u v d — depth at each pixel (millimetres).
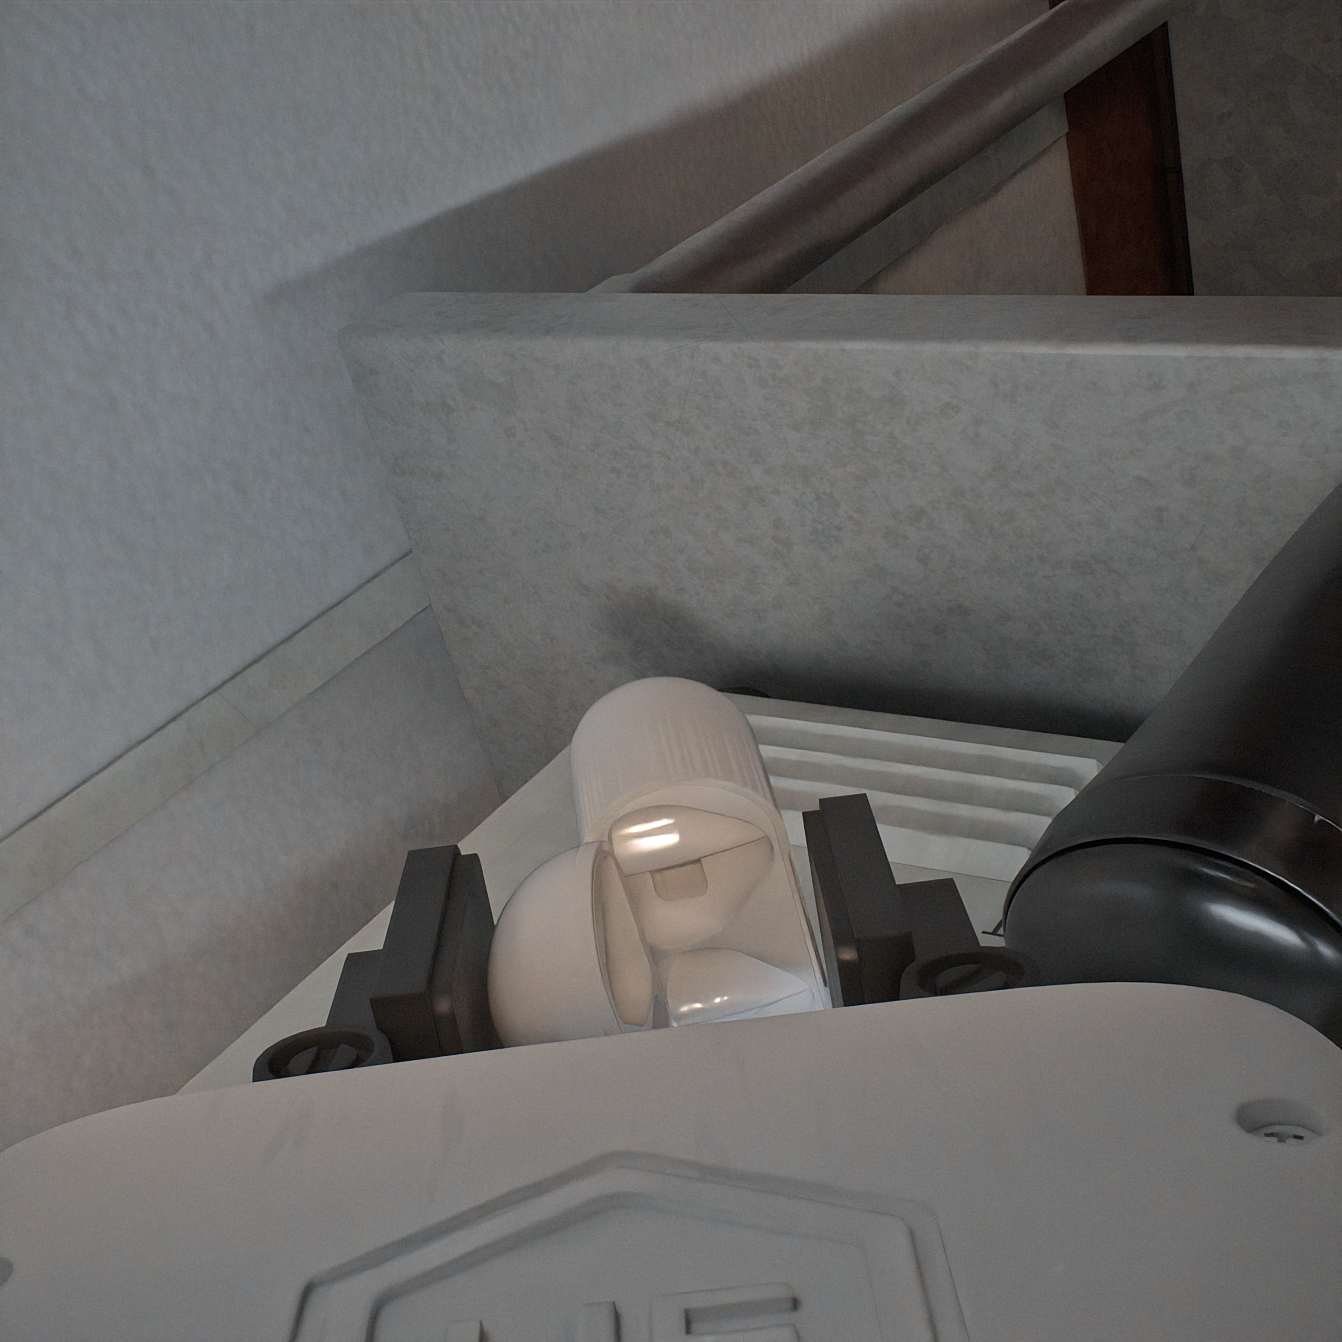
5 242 663
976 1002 147
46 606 697
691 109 971
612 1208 128
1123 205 1406
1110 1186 123
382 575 832
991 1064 138
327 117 775
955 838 566
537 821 626
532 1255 124
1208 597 577
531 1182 131
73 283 688
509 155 865
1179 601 583
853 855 204
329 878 834
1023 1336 110
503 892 595
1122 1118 130
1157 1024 141
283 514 784
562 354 645
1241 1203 120
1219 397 537
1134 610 593
